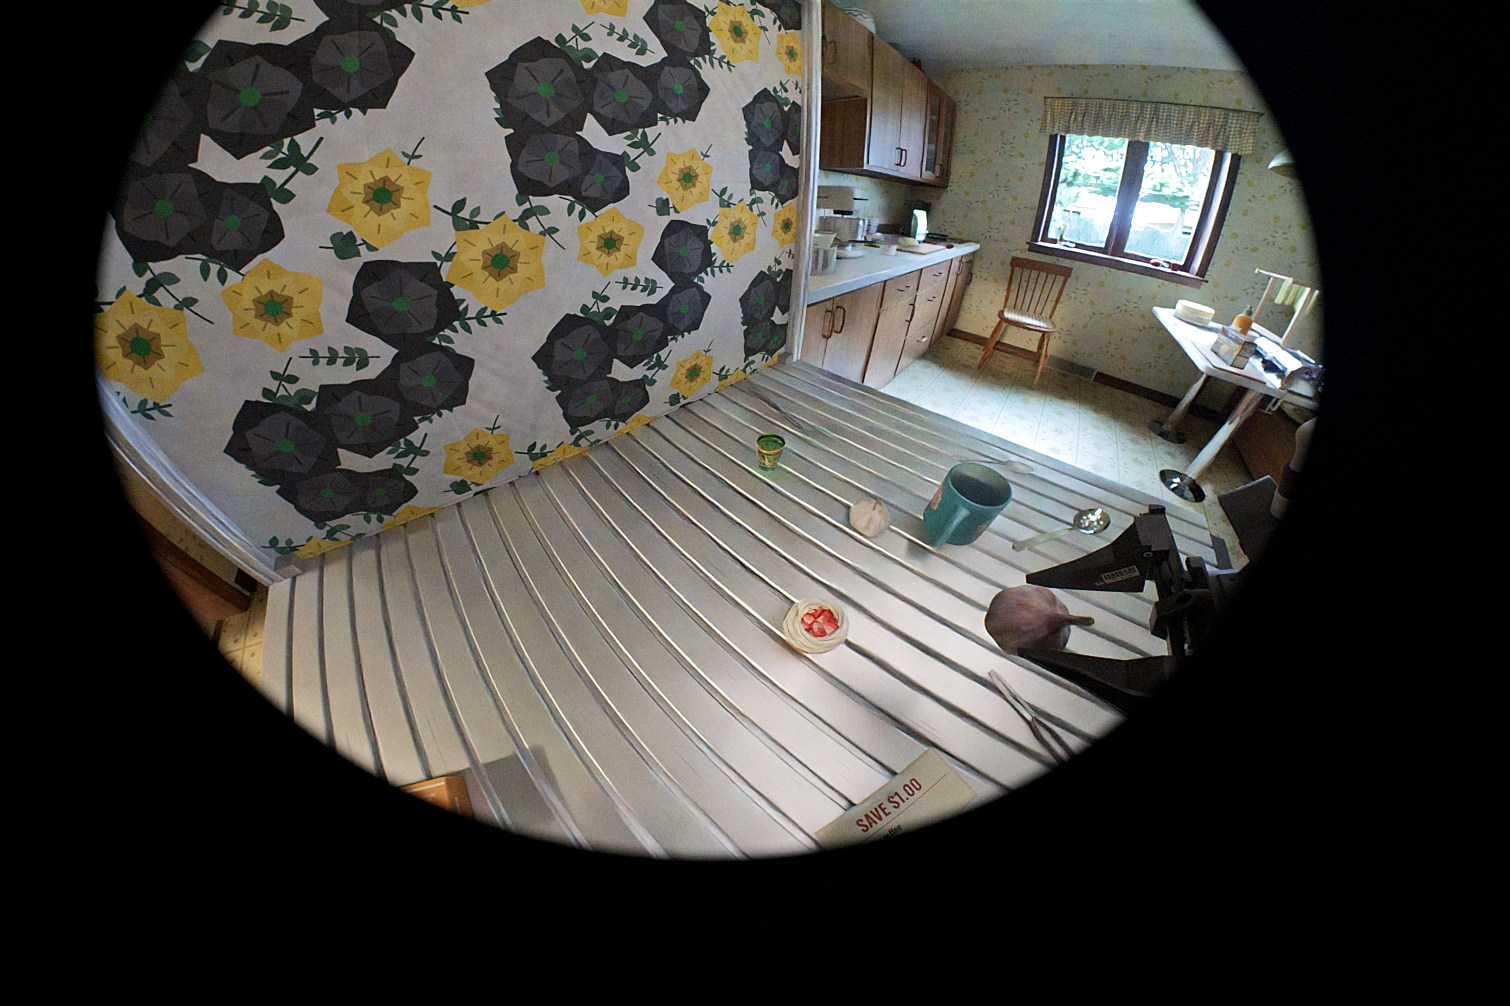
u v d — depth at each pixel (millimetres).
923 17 1325
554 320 467
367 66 217
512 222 384
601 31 348
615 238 485
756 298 744
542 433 510
